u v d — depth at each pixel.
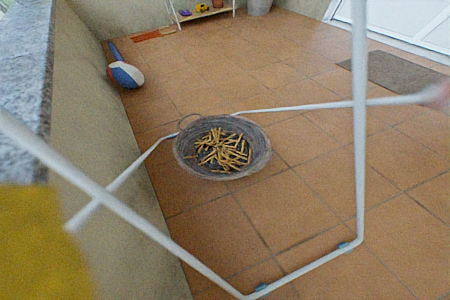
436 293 0.433
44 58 0.441
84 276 0.079
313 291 0.454
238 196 0.618
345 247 0.487
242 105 0.896
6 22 0.652
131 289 0.309
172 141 0.792
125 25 1.496
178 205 0.616
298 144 0.727
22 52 0.474
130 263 0.342
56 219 0.096
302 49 1.175
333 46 1.165
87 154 0.425
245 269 0.493
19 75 0.398
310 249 0.508
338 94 0.886
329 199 0.587
